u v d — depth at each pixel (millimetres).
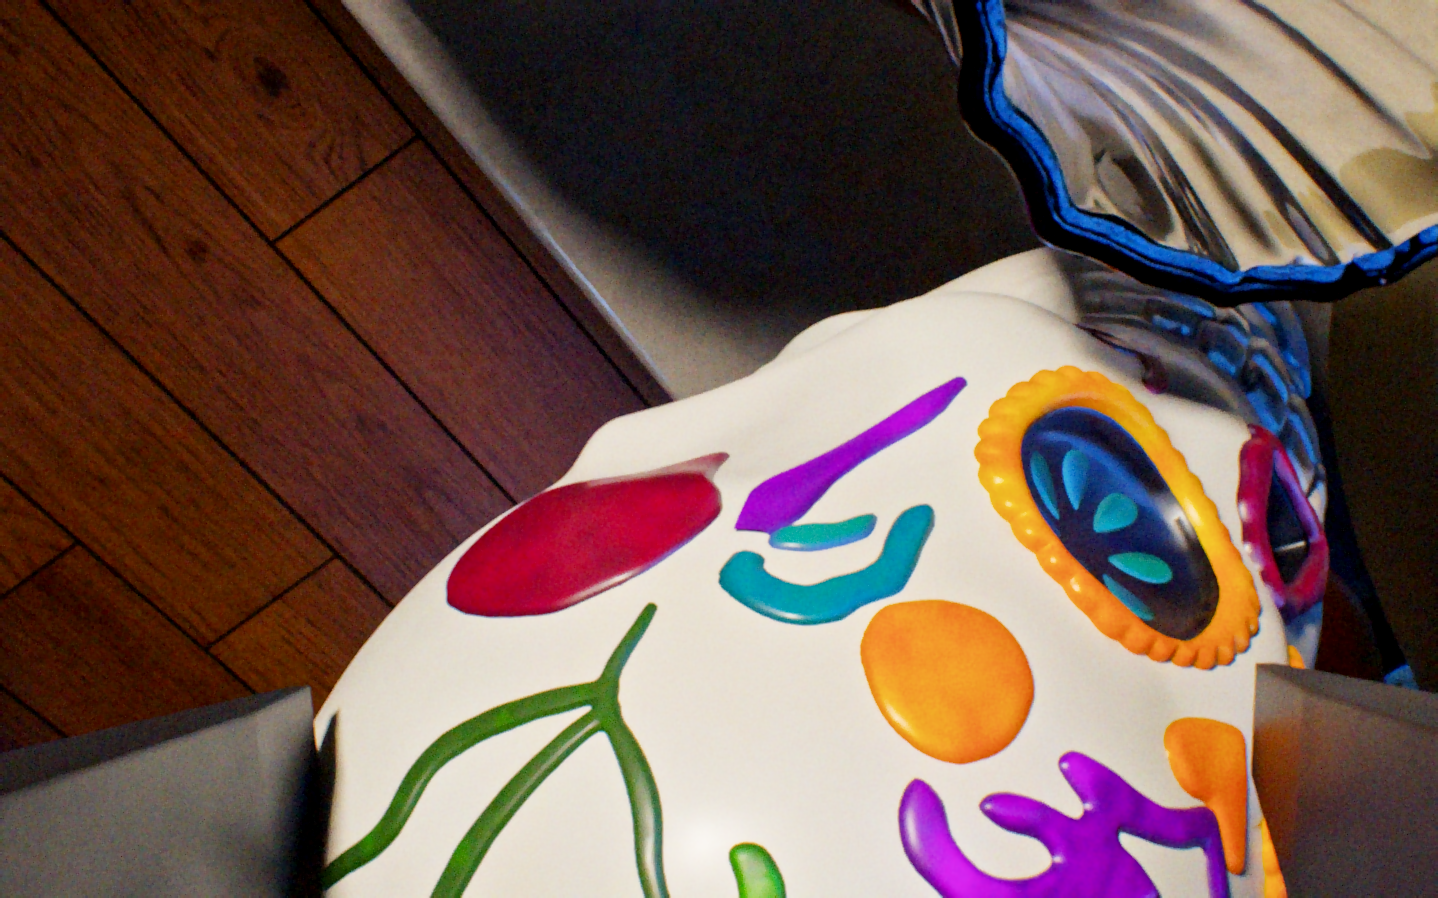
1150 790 152
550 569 160
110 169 1182
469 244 1270
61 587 1318
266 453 1308
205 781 141
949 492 161
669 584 154
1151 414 176
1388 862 132
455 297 1286
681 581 153
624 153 371
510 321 1306
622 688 148
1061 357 174
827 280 398
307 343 1275
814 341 214
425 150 1229
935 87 382
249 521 1331
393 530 1365
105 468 1282
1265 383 199
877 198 391
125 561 1321
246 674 1393
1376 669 423
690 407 189
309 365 1284
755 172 381
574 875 142
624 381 1354
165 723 144
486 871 146
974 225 400
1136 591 170
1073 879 143
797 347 214
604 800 143
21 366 1230
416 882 149
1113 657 157
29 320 1216
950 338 174
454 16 349
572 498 171
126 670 1365
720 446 182
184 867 138
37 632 1331
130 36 1145
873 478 162
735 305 395
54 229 1192
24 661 1340
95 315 1227
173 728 141
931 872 139
